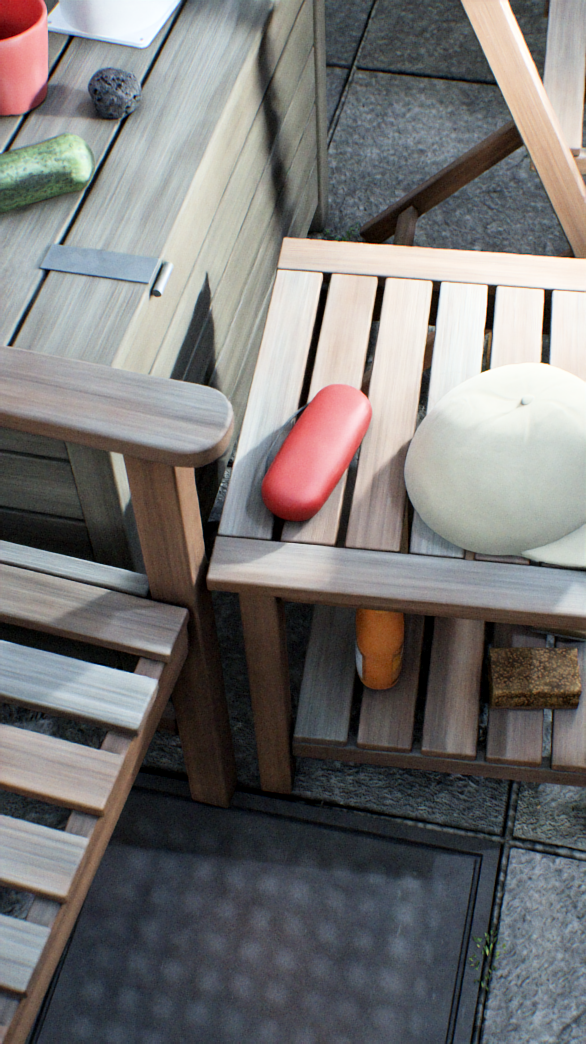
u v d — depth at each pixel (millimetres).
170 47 1522
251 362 1818
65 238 1340
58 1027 1402
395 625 1425
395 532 1225
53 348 1235
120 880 1497
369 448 1287
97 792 1110
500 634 1538
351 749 1471
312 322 1394
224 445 1046
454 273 1432
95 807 1103
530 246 2119
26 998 1038
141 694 1166
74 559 1276
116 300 1272
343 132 2306
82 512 1363
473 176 1986
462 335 1377
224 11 1563
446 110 2337
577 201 1523
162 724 1444
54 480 1330
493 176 2226
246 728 1609
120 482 1312
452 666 1514
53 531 1401
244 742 1598
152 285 1291
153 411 1051
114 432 1039
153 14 1532
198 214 1451
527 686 1454
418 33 2480
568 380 1188
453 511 1190
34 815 1546
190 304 1477
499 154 1949
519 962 1431
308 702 1490
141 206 1354
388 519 1235
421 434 1232
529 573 1194
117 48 1523
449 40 2464
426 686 1639
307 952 1445
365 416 1273
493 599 1178
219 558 1211
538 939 1446
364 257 1451
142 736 1187
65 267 1298
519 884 1484
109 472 1290
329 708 1484
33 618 1216
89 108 1455
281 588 1193
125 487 1331
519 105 1438
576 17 1678
